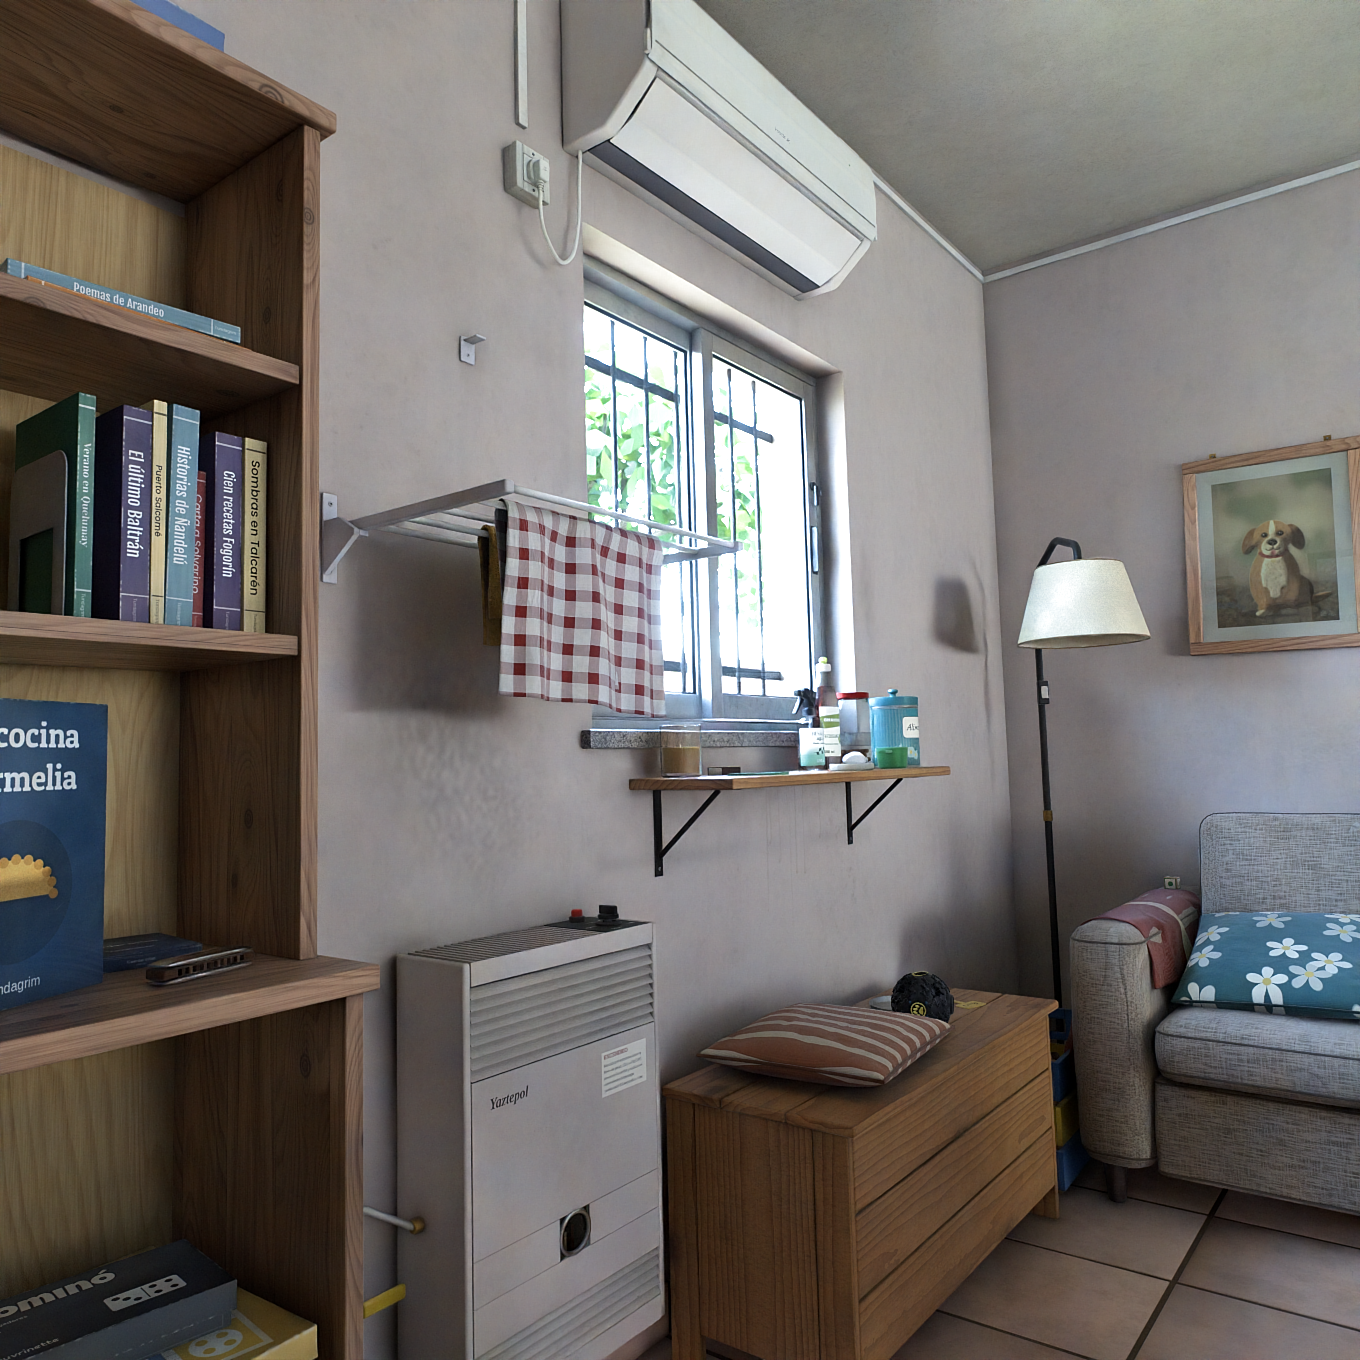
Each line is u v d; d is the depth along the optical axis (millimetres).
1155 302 3095
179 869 1162
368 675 1409
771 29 2266
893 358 2832
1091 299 3210
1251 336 2933
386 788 1419
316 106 1085
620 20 1734
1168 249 3081
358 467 1421
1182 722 2990
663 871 1882
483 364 1620
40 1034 753
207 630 968
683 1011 1898
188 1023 837
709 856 1996
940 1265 1729
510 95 1713
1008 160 2792
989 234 3189
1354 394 2775
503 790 1588
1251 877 2544
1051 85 2482
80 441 947
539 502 1697
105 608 975
